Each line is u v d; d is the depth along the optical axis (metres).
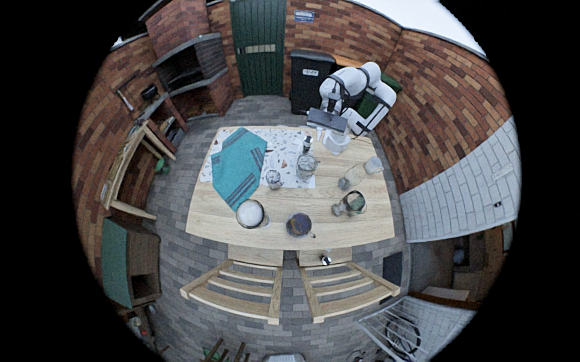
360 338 0.498
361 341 0.462
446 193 0.646
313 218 0.542
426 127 0.882
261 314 0.223
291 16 0.749
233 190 0.561
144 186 0.984
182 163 1.367
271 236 0.491
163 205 1.052
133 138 0.525
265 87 2.002
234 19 0.653
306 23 0.861
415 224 1.040
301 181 0.618
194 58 1.002
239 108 1.973
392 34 0.651
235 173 0.601
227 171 0.601
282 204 0.559
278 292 0.364
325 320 0.706
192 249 0.917
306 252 0.697
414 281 0.827
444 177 0.684
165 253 0.785
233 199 0.541
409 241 1.063
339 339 0.535
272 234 0.495
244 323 0.614
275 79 1.854
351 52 1.229
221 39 0.913
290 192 0.588
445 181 0.669
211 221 0.483
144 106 0.707
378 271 0.973
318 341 0.539
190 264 0.829
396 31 0.562
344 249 0.715
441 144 0.699
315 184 0.618
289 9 0.632
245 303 0.263
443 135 0.651
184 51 0.781
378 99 0.364
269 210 0.541
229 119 1.816
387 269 0.968
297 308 0.783
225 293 0.768
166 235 0.896
